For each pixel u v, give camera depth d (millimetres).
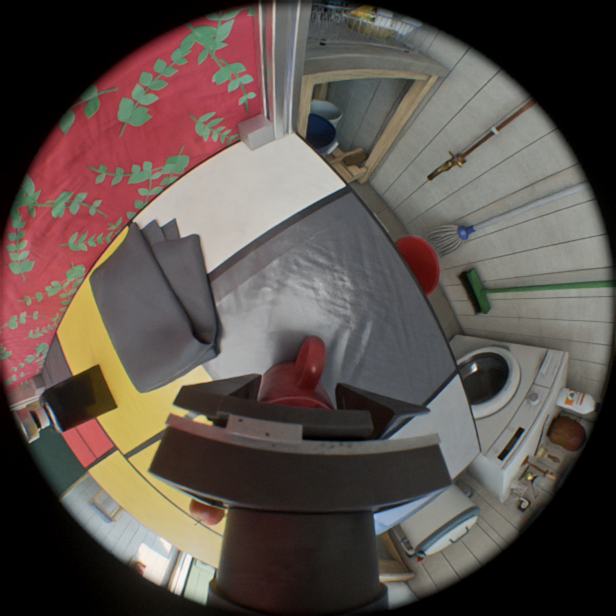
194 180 215
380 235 240
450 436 260
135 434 209
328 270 234
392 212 1107
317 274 233
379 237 240
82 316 197
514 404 447
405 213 1016
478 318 950
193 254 206
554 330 423
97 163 93
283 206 228
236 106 156
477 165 439
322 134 717
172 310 197
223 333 224
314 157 230
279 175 226
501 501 320
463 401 260
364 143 846
